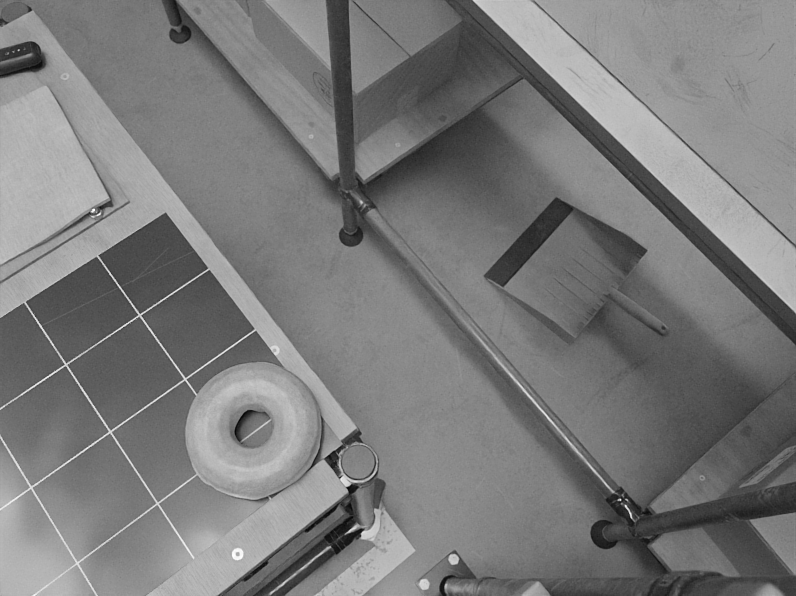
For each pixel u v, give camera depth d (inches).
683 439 55.64
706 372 57.51
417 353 57.71
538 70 24.76
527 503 53.83
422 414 56.02
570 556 52.58
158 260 25.45
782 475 39.61
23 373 23.98
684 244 61.36
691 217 22.83
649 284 60.05
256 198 62.30
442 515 53.44
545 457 55.02
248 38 56.56
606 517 53.56
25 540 22.18
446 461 54.81
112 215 26.08
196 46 67.73
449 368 57.32
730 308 59.42
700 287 60.02
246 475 21.56
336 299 59.20
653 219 62.14
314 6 50.26
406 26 49.78
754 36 18.96
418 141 53.55
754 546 39.85
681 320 58.99
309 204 62.18
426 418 55.92
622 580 15.69
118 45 67.65
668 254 61.02
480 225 61.71
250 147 64.05
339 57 39.39
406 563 52.26
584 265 60.41
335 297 59.26
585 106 23.97
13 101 27.36
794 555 38.18
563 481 54.42
